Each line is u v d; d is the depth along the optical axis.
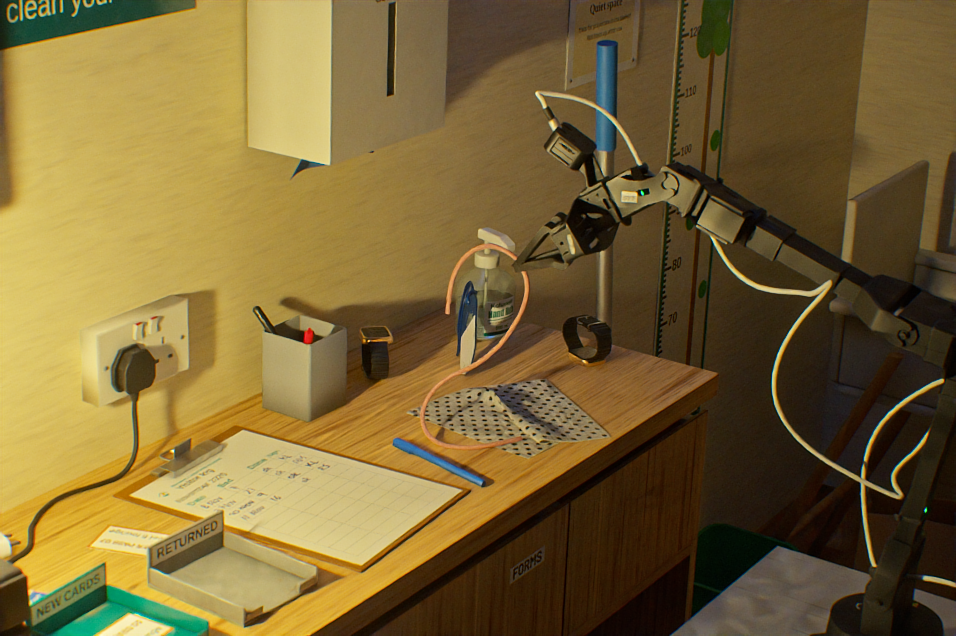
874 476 4.007
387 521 2.048
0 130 1.921
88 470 2.145
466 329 2.476
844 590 2.354
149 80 2.085
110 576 1.921
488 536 2.074
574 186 2.923
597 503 2.300
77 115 2.006
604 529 2.333
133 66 2.059
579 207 2.113
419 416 2.319
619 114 2.990
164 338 2.162
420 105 2.306
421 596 2.025
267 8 2.170
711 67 3.215
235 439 2.233
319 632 1.839
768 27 3.374
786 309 3.734
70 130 2.002
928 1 3.661
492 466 2.196
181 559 1.931
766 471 3.837
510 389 2.410
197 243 2.214
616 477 2.328
